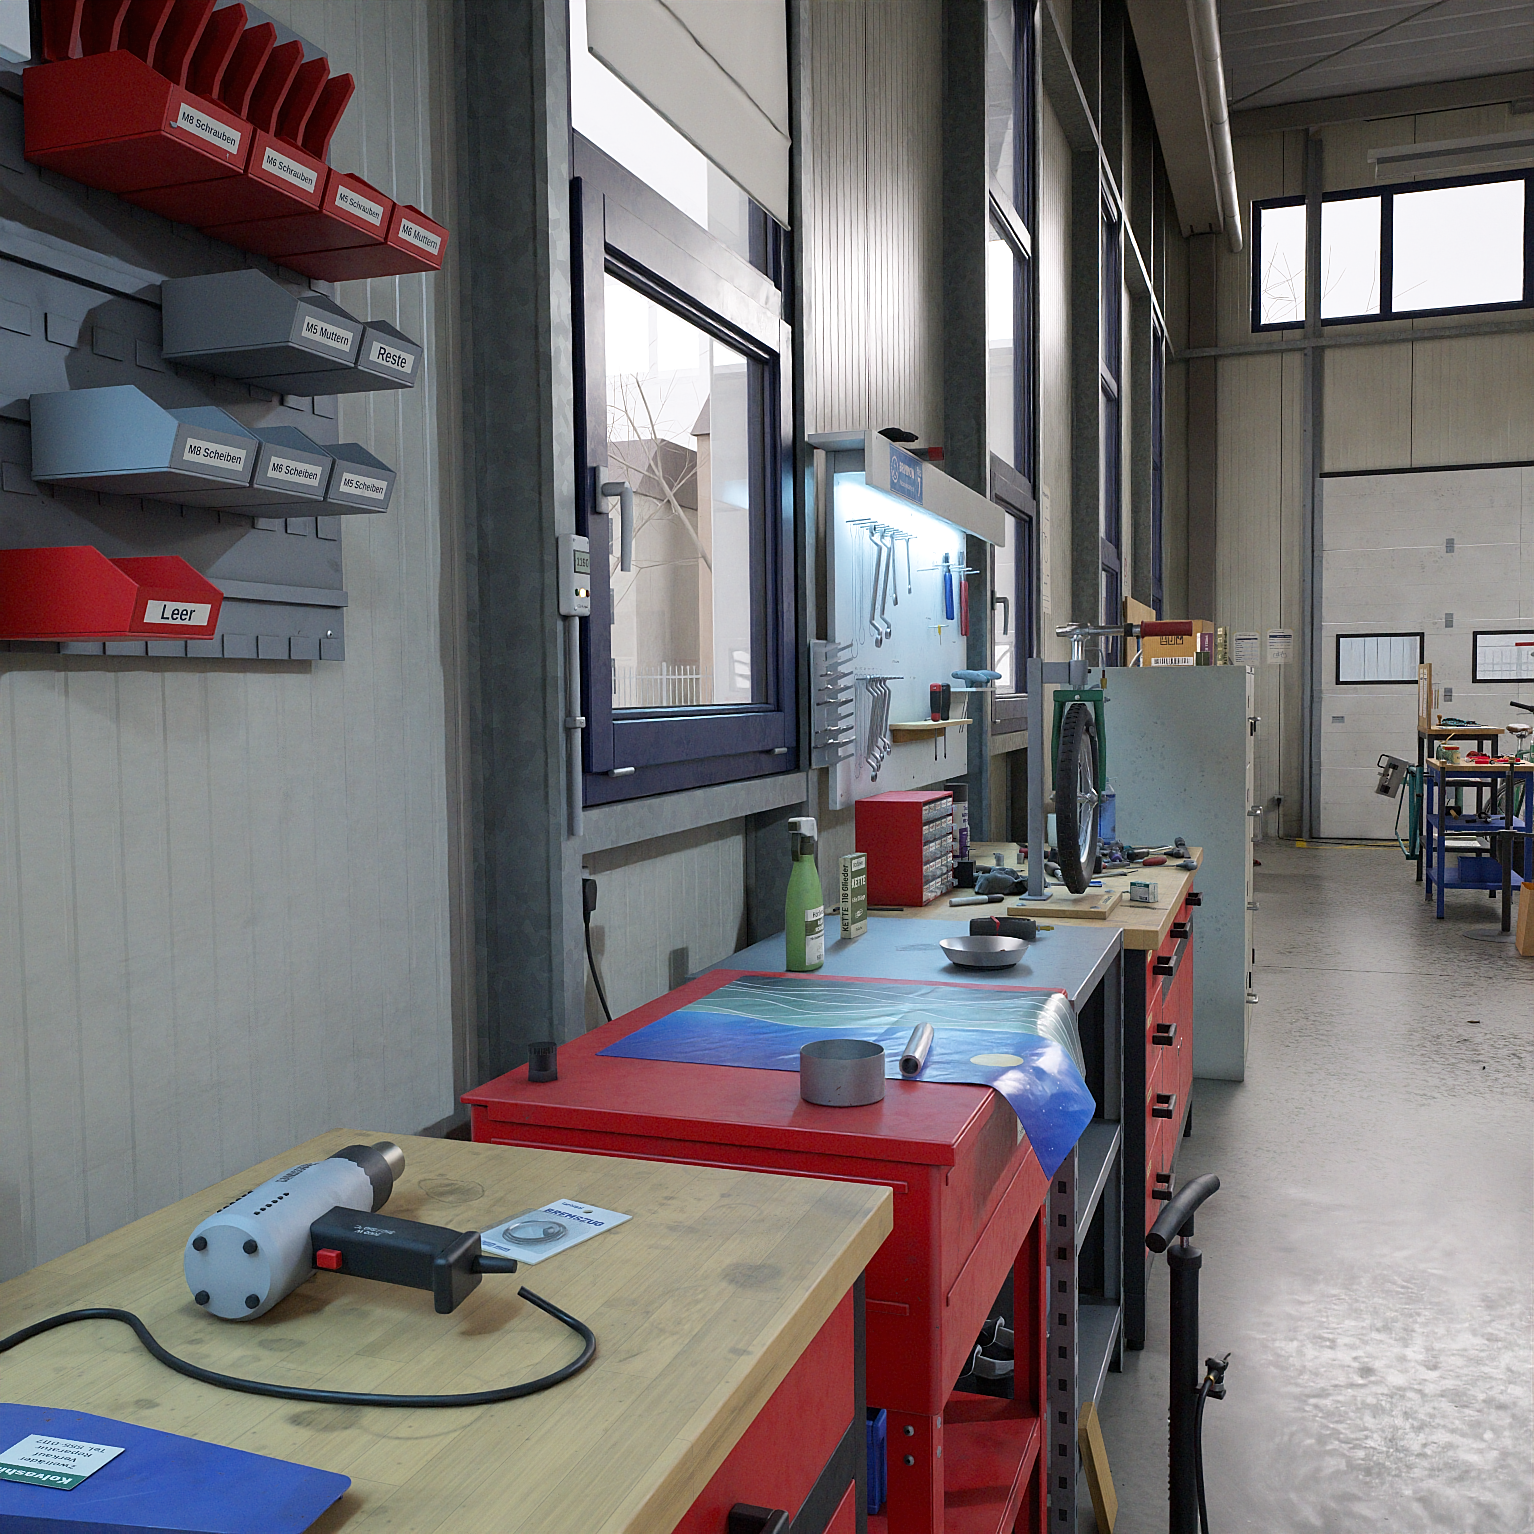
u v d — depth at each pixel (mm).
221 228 1463
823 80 3551
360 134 1794
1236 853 4757
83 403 1249
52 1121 1355
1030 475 5740
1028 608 5697
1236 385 12277
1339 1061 5026
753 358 2812
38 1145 1340
